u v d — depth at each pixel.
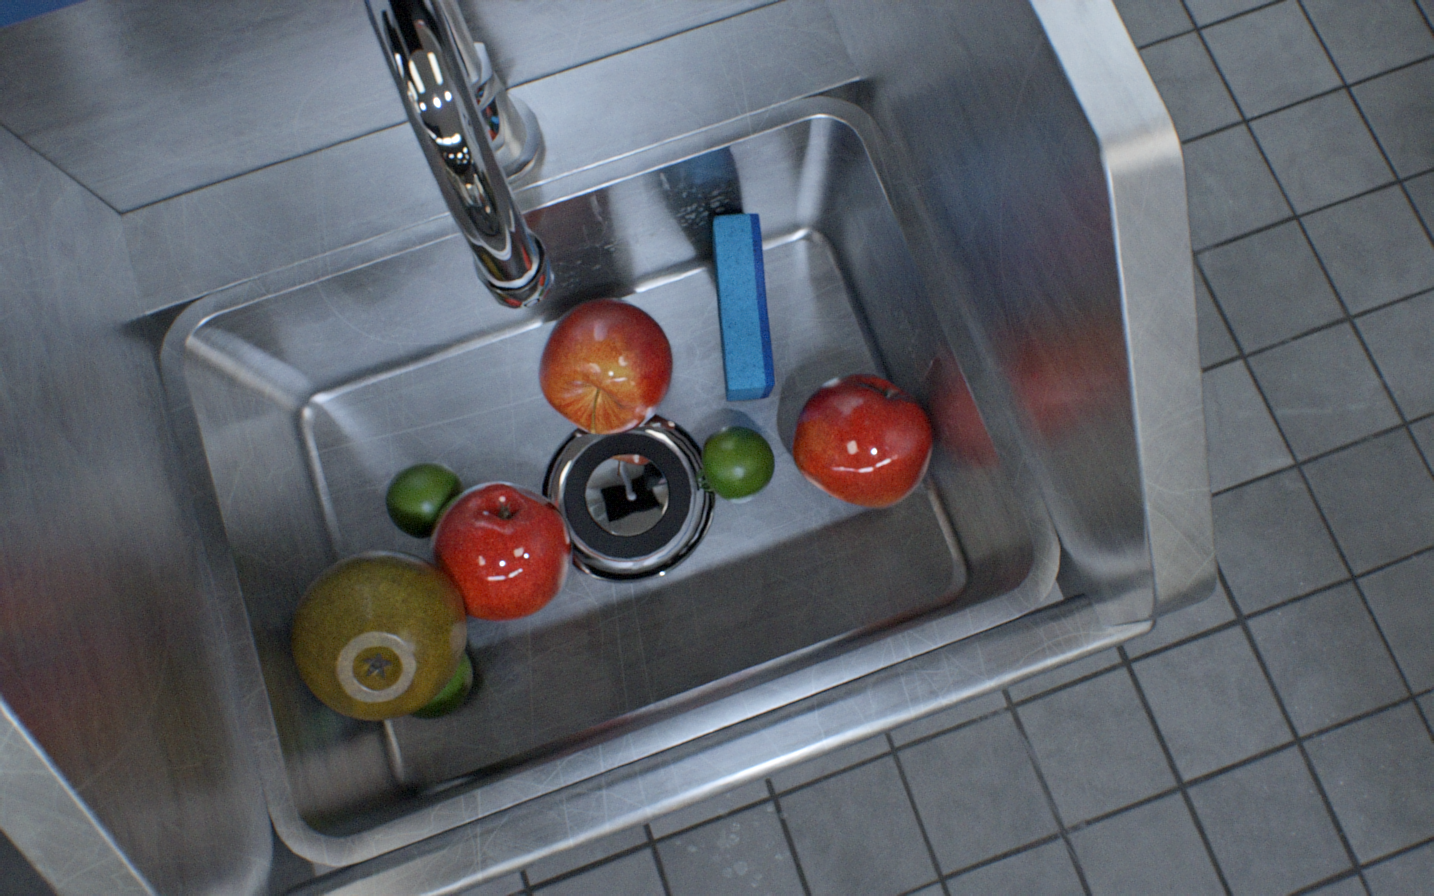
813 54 0.557
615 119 0.550
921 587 0.622
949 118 0.450
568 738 0.603
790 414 0.647
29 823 0.350
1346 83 1.506
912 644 0.487
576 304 0.662
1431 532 1.356
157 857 0.381
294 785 0.480
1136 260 0.351
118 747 0.381
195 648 0.461
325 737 0.529
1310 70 1.509
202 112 0.491
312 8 0.454
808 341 0.657
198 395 0.526
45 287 0.443
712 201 0.599
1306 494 1.369
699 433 0.644
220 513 0.505
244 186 0.543
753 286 0.593
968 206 0.464
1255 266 1.442
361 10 0.465
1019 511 0.504
